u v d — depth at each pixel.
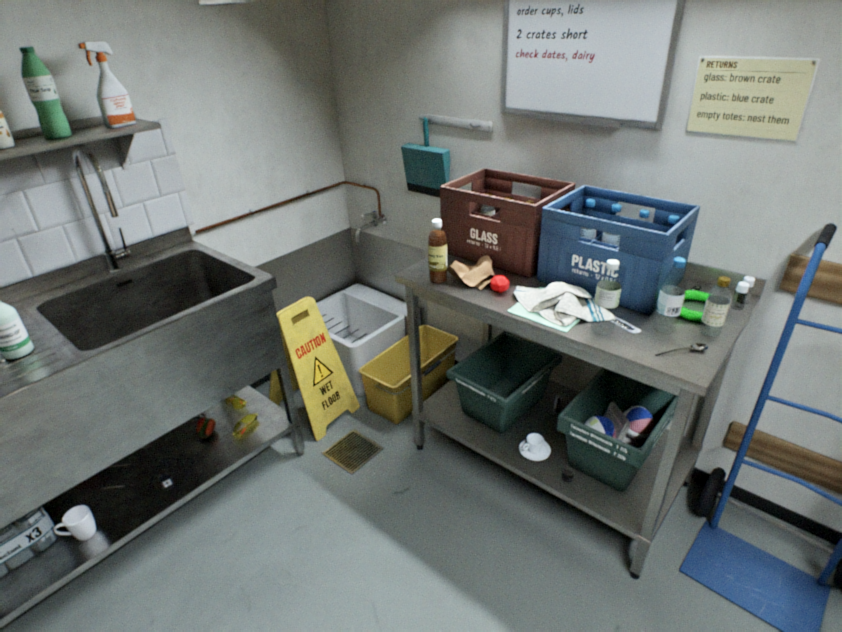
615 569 1.827
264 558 1.923
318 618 1.723
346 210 2.916
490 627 1.675
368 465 2.298
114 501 1.926
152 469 2.057
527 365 2.322
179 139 2.106
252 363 1.965
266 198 2.502
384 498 2.139
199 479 2.004
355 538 1.982
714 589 1.737
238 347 1.894
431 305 2.792
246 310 1.871
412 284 1.886
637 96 1.686
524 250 1.817
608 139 1.817
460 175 2.308
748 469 1.976
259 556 1.931
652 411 2.002
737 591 1.727
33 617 1.754
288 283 2.762
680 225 1.537
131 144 1.858
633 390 2.028
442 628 1.679
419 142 2.384
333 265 2.968
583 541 1.928
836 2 1.292
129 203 2.029
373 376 2.583
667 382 1.372
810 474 1.805
